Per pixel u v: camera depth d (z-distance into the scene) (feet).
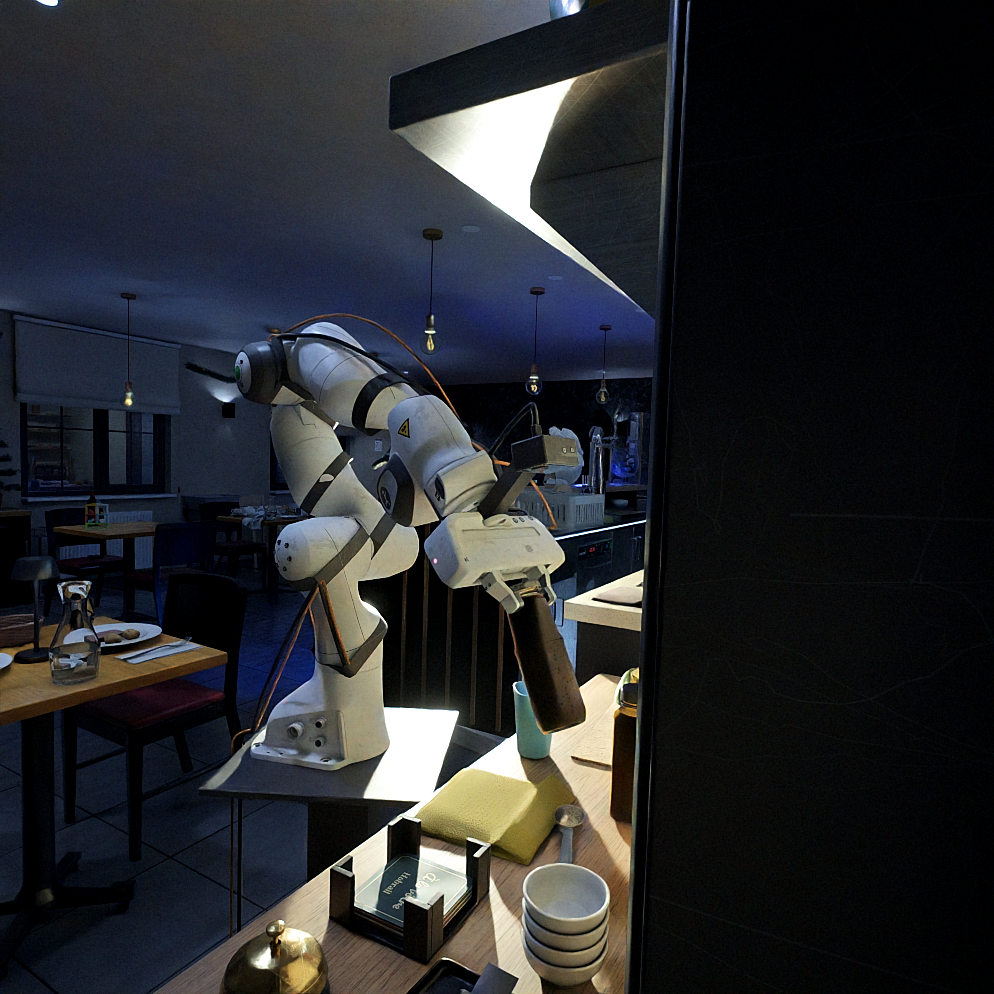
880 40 0.302
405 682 10.517
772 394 0.331
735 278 0.338
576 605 4.691
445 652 10.094
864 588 0.314
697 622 0.355
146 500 21.951
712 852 0.355
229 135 7.665
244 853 7.105
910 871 0.309
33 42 6.023
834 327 0.316
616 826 2.571
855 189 0.310
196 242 11.622
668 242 0.401
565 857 2.319
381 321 17.829
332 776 3.226
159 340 22.014
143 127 7.542
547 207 1.387
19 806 7.885
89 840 7.248
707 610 0.352
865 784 0.317
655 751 0.370
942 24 0.290
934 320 0.296
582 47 0.996
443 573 2.288
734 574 0.344
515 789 2.772
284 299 15.671
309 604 3.221
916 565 0.303
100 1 5.441
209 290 15.039
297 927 1.964
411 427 2.667
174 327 19.680
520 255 11.752
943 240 0.293
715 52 0.339
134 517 21.298
